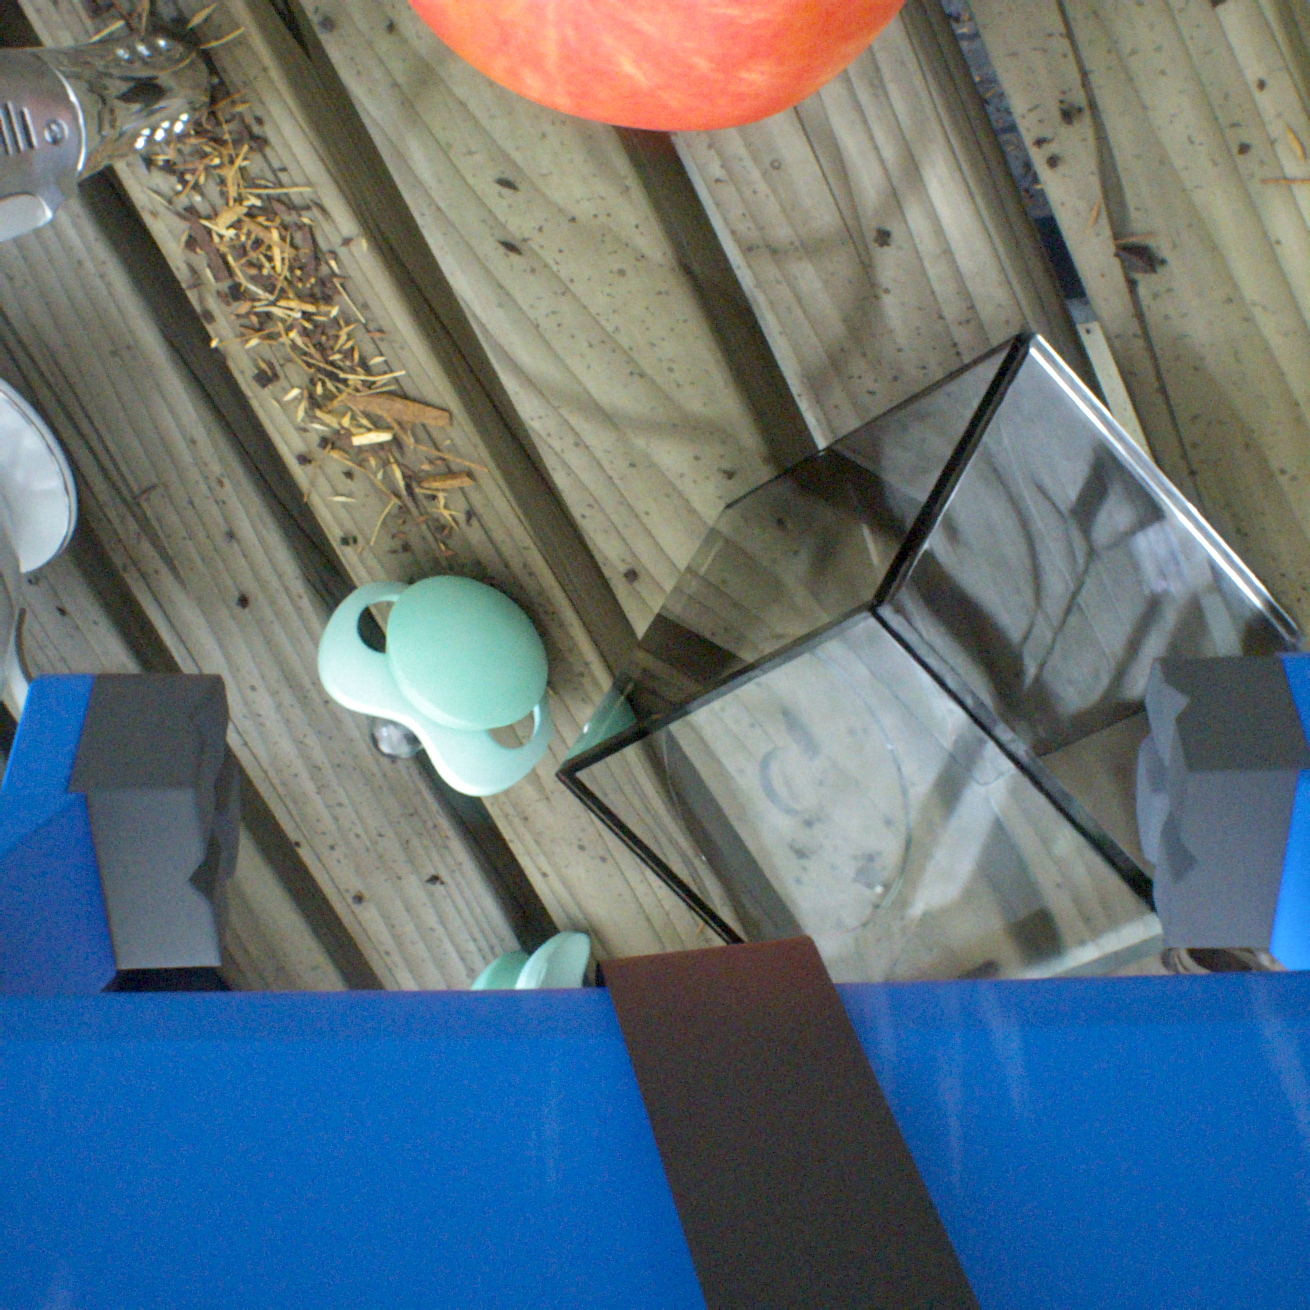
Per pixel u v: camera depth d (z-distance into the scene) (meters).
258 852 0.656
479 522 0.555
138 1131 0.165
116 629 0.624
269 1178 0.162
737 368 0.508
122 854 0.210
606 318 0.509
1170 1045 0.169
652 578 0.547
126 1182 0.161
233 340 0.548
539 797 0.602
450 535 0.560
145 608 0.613
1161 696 0.217
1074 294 1.017
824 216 0.476
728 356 0.506
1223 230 0.446
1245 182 0.439
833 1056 0.165
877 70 0.453
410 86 0.492
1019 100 0.446
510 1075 0.168
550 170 0.492
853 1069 0.163
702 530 0.533
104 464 0.588
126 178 0.533
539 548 0.555
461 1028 0.172
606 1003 0.174
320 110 0.511
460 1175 0.162
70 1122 0.165
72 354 0.570
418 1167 0.162
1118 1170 0.161
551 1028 0.172
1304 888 0.210
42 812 0.203
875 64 0.452
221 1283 0.155
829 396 0.500
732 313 0.509
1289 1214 0.158
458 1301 0.154
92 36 0.513
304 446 0.561
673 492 0.530
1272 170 0.436
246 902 0.669
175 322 0.561
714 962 0.176
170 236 0.538
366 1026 0.172
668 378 0.512
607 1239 0.158
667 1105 0.161
